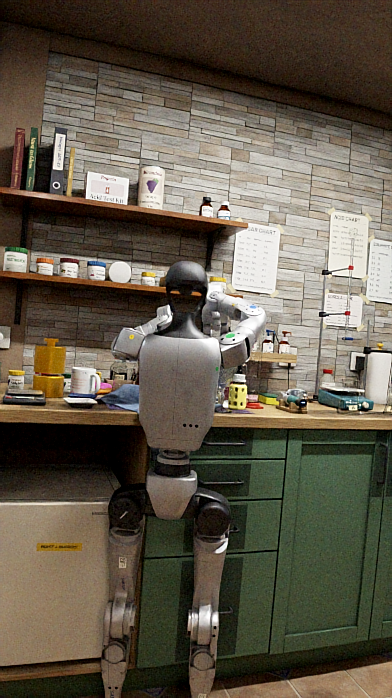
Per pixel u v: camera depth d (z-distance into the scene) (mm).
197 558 1356
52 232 2005
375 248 2457
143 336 1322
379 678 1703
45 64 1971
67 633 1465
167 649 1521
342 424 1668
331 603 1704
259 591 1609
